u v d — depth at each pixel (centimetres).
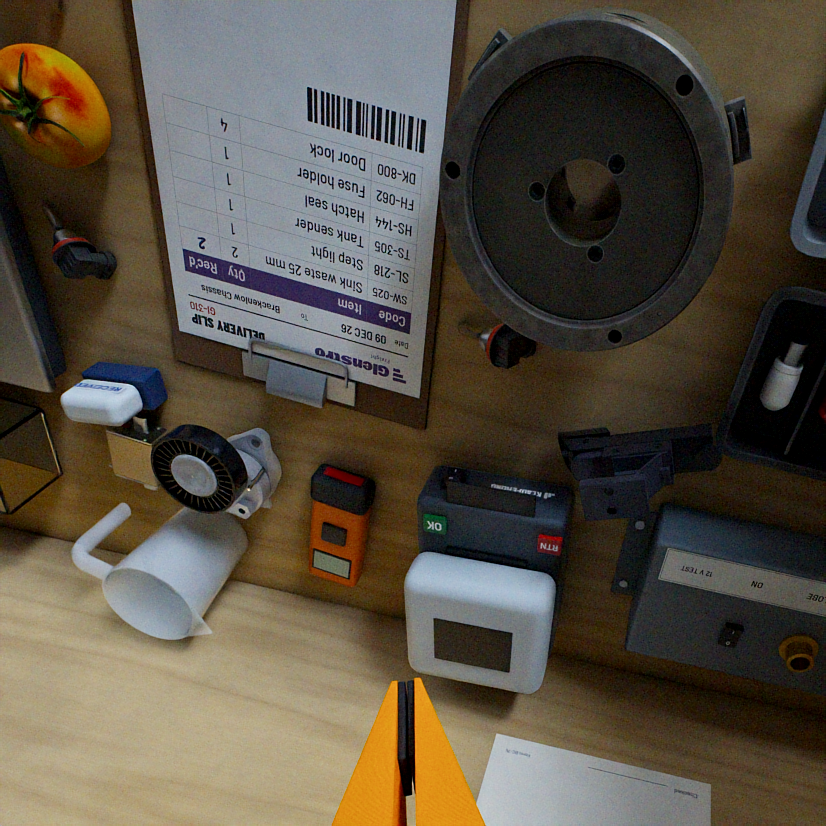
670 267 40.7
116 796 60.1
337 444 66.0
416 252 53.1
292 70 47.1
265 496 66.8
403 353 58.5
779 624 61.7
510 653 63.0
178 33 47.0
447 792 15.3
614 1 42.1
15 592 74.8
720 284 51.0
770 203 47.2
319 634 76.0
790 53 42.2
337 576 73.4
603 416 59.3
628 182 38.4
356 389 61.5
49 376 62.4
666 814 65.5
